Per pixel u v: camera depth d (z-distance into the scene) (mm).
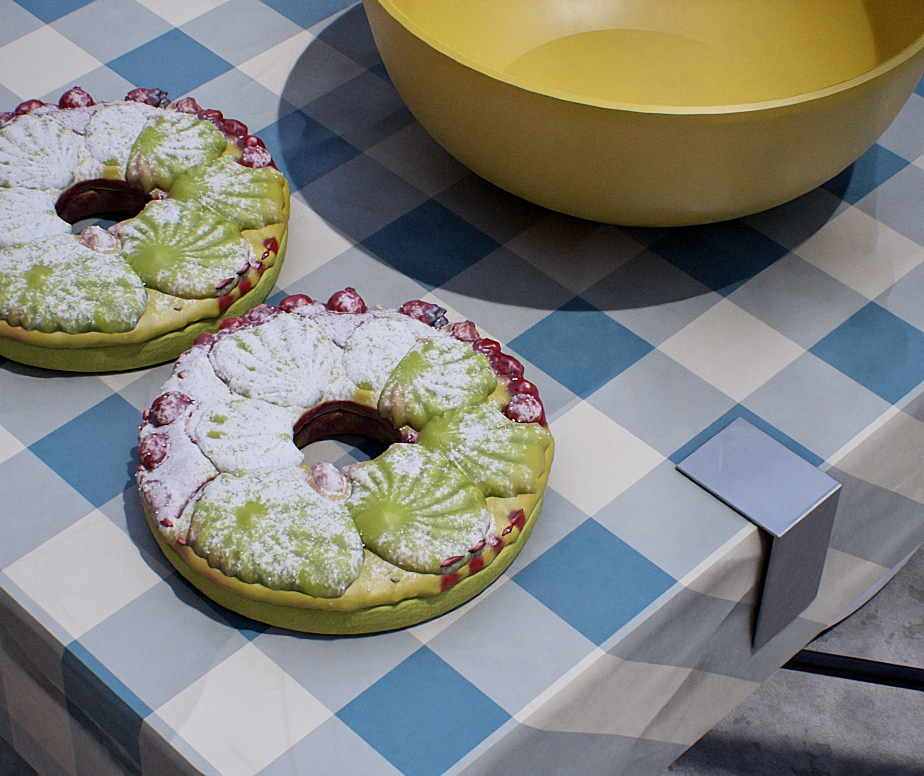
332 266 455
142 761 375
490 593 391
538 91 408
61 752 406
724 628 413
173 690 373
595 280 454
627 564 397
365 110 494
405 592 376
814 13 499
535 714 372
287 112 493
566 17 512
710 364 436
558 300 449
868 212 472
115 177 455
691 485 412
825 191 477
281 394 404
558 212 469
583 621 387
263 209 442
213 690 373
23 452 413
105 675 375
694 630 402
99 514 402
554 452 403
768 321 446
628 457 416
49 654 383
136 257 429
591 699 383
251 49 510
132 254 430
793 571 417
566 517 405
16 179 447
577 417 424
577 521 404
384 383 408
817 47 495
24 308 419
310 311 423
